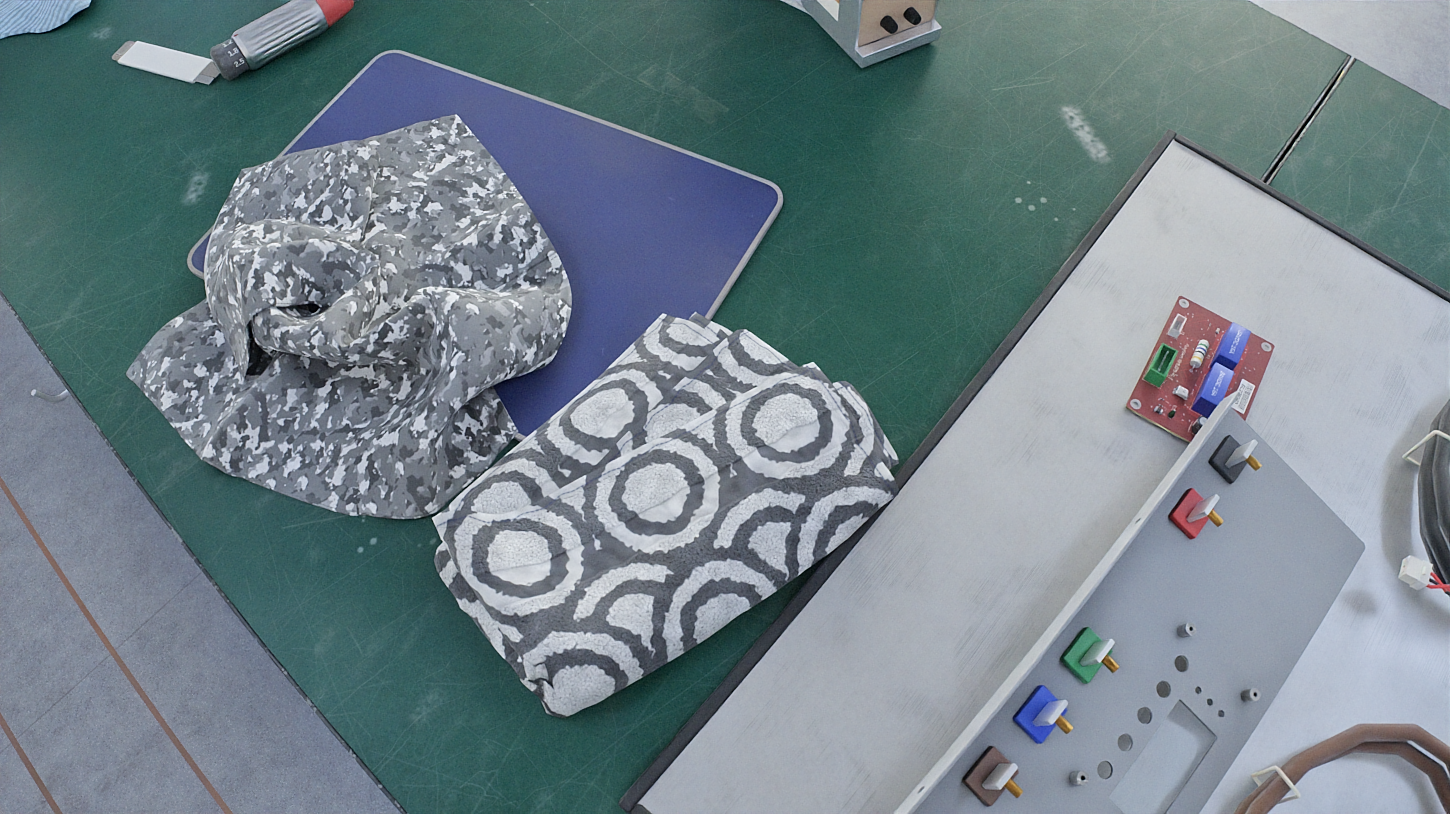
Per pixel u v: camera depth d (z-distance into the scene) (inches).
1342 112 28.13
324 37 30.66
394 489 21.88
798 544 20.65
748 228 25.83
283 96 29.29
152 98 29.59
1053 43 29.65
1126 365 23.19
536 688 18.91
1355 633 19.62
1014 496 21.55
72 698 50.76
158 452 23.01
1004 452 22.10
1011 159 27.13
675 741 18.99
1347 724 18.65
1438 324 23.62
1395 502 21.13
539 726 19.64
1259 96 28.47
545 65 29.49
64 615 53.26
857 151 27.35
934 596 20.45
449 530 19.96
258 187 26.78
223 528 21.96
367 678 20.17
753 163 27.19
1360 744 17.91
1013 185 26.64
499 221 25.28
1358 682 19.08
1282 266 24.64
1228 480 20.42
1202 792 17.97
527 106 28.38
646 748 19.38
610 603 19.56
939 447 22.21
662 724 19.63
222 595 21.13
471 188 26.64
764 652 19.89
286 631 20.70
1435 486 20.10
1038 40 29.72
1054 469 21.85
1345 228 25.78
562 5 30.96
